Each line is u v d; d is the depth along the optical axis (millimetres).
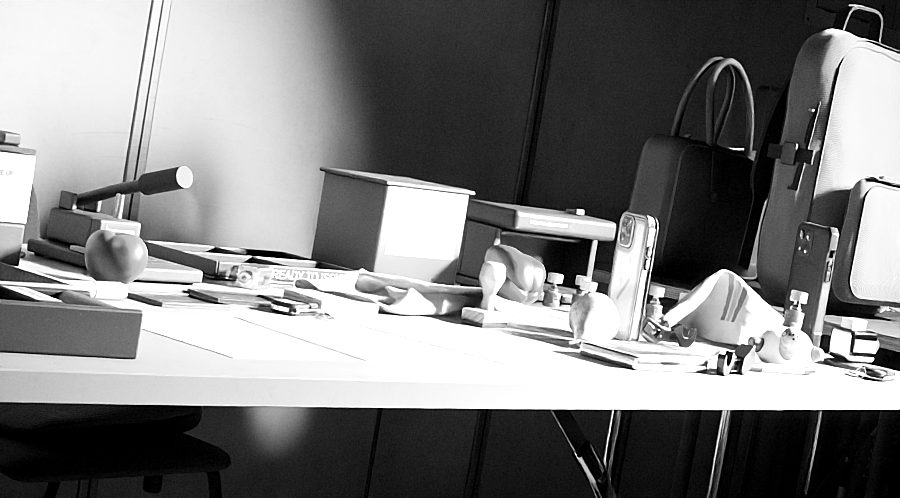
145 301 1931
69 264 2150
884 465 2673
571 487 4497
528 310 2400
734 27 4654
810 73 2733
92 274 1996
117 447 2510
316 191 3809
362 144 3874
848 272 2674
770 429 5028
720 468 2527
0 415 2449
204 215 3624
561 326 2359
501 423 4293
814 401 2152
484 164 4126
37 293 1543
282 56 3695
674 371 2084
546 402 1832
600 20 4311
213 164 3620
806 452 4620
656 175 2905
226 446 3749
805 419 5048
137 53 3459
